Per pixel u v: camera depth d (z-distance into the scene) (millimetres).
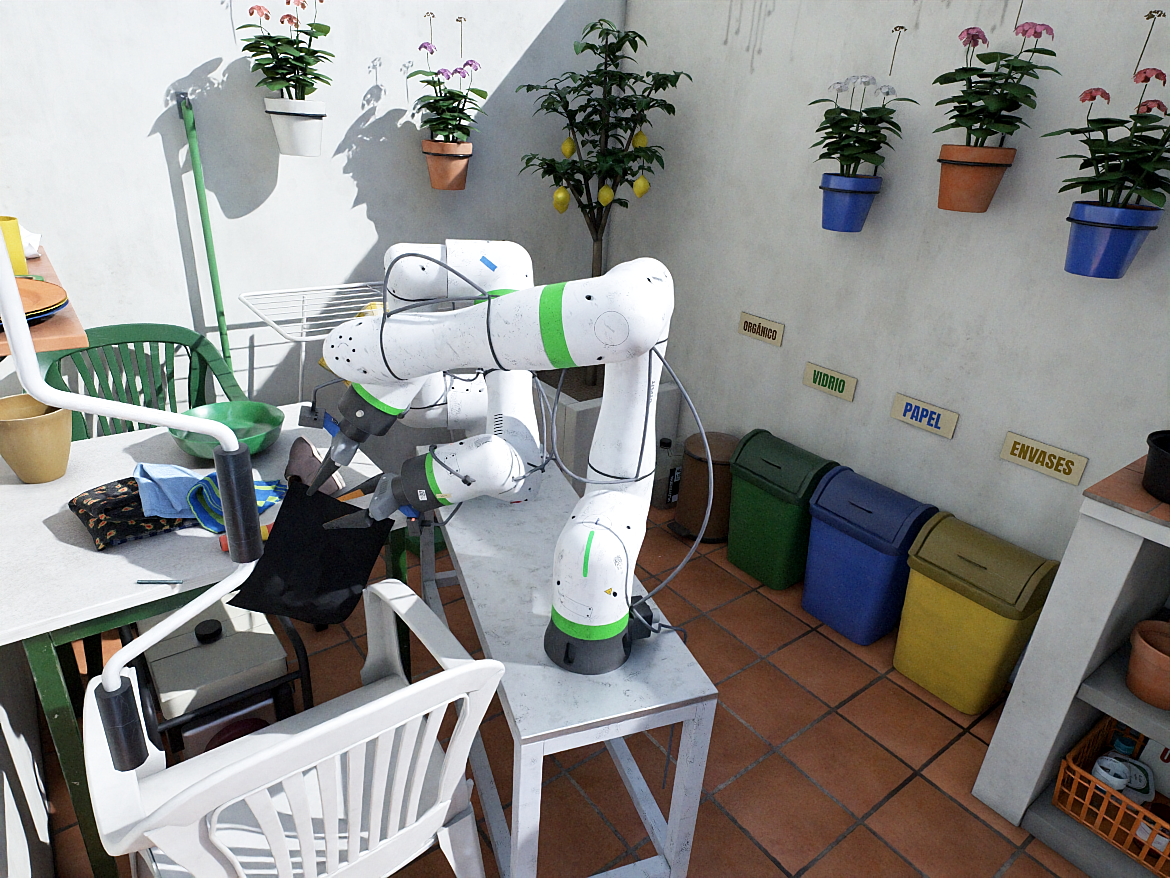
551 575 1481
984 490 2145
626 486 1297
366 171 2507
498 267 1442
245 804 1227
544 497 1774
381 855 1101
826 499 2295
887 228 2213
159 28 2040
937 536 2054
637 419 1259
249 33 2167
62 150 2011
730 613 2424
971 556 1982
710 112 2654
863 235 2279
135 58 2032
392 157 2543
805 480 2355
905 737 1983
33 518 1399
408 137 2551
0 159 1944
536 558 1533
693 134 2737
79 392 2240
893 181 2170
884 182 2192
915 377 2239
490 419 1398
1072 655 1568
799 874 1609
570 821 1687
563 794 1751
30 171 1987
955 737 1997
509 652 1267
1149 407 1790
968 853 1683
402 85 2477
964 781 1865
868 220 2256
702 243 2812
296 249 2463
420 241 2716
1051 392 1951
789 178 2448
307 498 1372
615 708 1164
